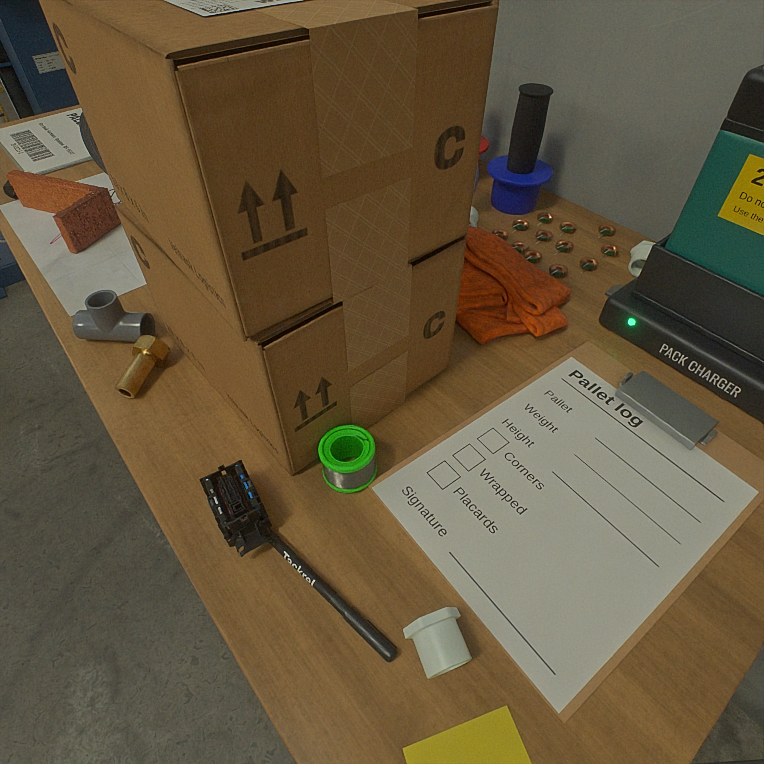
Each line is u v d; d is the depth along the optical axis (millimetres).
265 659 353
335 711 331
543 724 326
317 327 358
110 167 419
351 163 295
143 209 388
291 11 258
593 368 546
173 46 214
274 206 280
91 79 328
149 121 267
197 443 480
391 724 326
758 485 446
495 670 348
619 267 681
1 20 1703
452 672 348
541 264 685
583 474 454
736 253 469
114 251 704
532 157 722
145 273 502
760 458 469
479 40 302
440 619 336
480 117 342
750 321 481
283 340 342
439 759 313
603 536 413
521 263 613
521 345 575
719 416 504
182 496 441
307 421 417
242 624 369
